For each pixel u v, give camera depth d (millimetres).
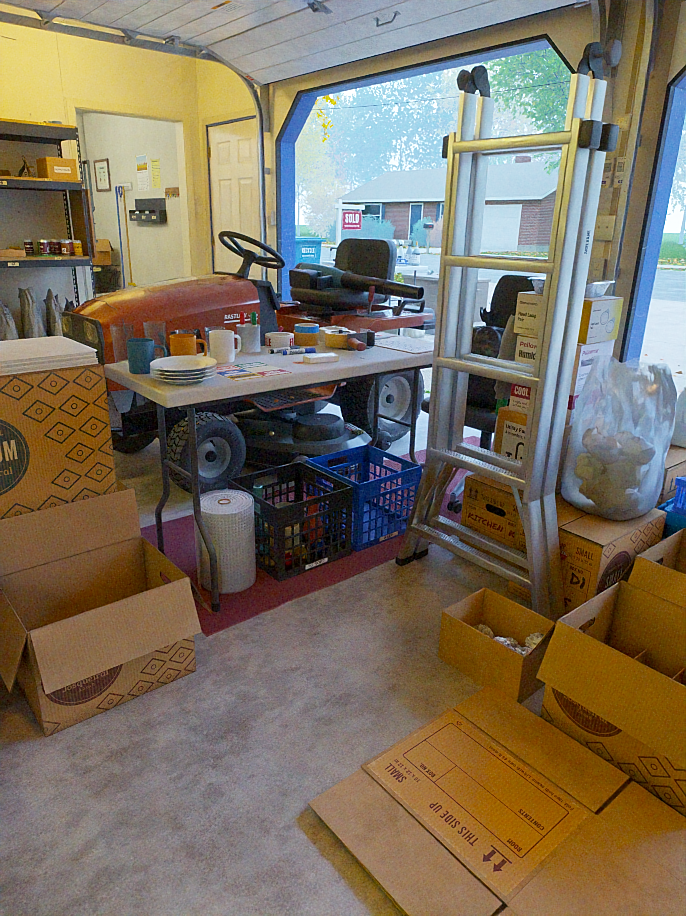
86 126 8015
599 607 1675
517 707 1651
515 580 1967
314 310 3575
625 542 1988
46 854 1270
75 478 1790
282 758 1509
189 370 1774
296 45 4154
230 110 5544
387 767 1459
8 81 4965
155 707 1658
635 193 3084
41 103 5144
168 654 1715
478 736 1553
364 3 3481
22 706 1652
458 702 1698
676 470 2275
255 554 2398
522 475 1870
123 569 1897
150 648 1607
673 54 2838
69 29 4112
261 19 3922
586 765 1477
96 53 5289
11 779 1437
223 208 5987
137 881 1222
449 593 2200
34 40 4996
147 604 1614
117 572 1887
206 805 1383
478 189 1892
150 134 6756
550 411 1806
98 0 3674
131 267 7837
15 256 4965
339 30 3823
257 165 5431
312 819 1356
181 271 6850
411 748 1514
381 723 1621
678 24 2799
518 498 1936
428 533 2218
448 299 1944
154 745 1538
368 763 1469
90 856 1268
